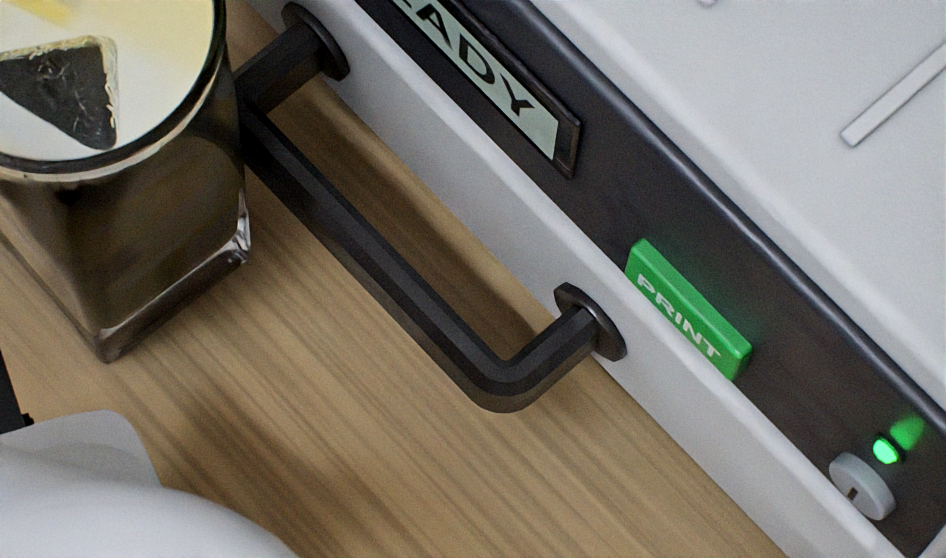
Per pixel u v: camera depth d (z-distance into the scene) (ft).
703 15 1.719
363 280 2.127
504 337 2.263
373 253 2.094
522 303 2.274
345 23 2.103
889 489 1.822
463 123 2.064
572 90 1.778
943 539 1.851
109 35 1.875
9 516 1.124
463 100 1.985
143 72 1.866
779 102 1.700
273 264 2.280
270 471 2.219
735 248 1.737
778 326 1.774
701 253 1.796
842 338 1.696
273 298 2.270
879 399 1.717
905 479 1.782
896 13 1.723
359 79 2.181
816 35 1.716
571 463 2.228
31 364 2.245
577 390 2.249
